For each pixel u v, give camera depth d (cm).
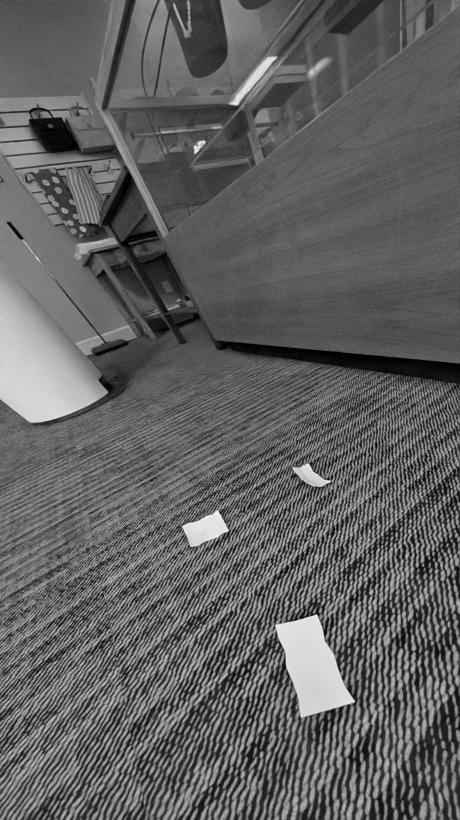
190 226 76.5
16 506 56.6
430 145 32.1
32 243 191.6
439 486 34.7
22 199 181.0
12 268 191.2
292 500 38.9
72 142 175.4
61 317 216.5
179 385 97.4
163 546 37.9
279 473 44.4
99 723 23.4
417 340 49.4
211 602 29.7
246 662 24.4
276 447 50.7
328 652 23.5
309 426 53.8
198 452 56.2
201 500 43.8
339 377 69.2
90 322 211.1
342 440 47.5
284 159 45.5
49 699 25.9
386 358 61.7
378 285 48.0
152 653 26.9
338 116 36.6
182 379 102.7
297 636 24.7
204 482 47.4
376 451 43.0
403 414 49.3
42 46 161.4
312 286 58.9
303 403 62.5
